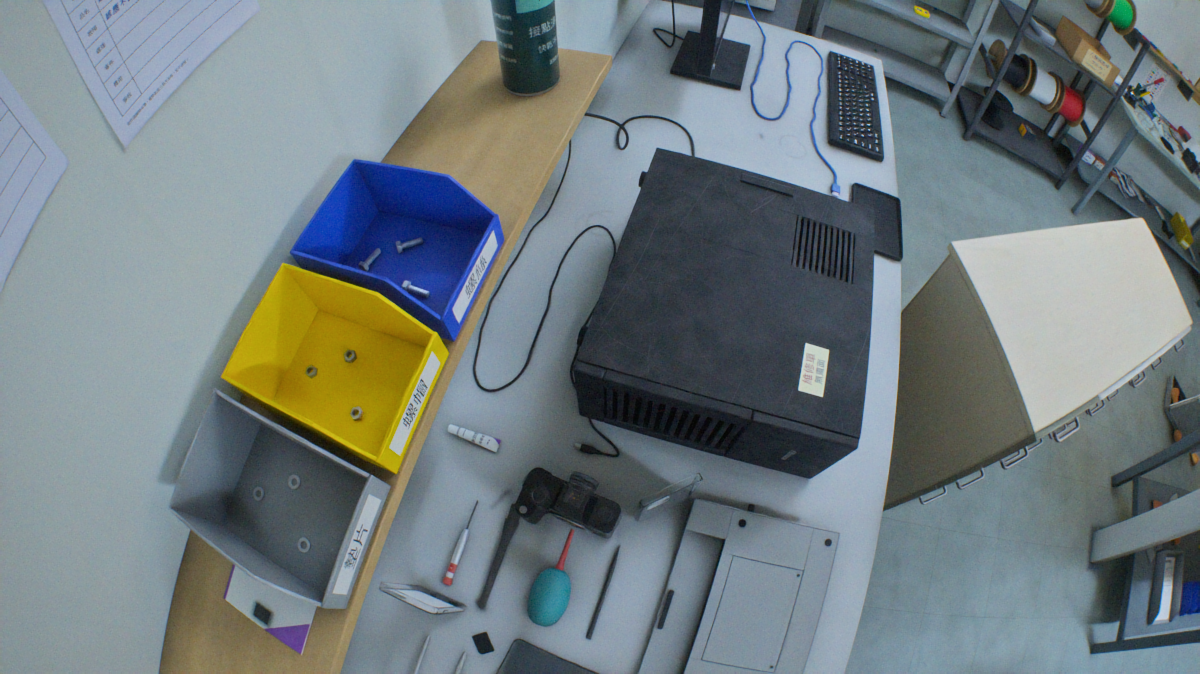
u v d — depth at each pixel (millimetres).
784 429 633
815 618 650
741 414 641
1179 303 847
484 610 687
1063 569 1308
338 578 301
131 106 197
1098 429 1567
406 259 451
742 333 692
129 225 232
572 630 676
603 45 1155
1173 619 858
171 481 309
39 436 166
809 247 759
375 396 392
